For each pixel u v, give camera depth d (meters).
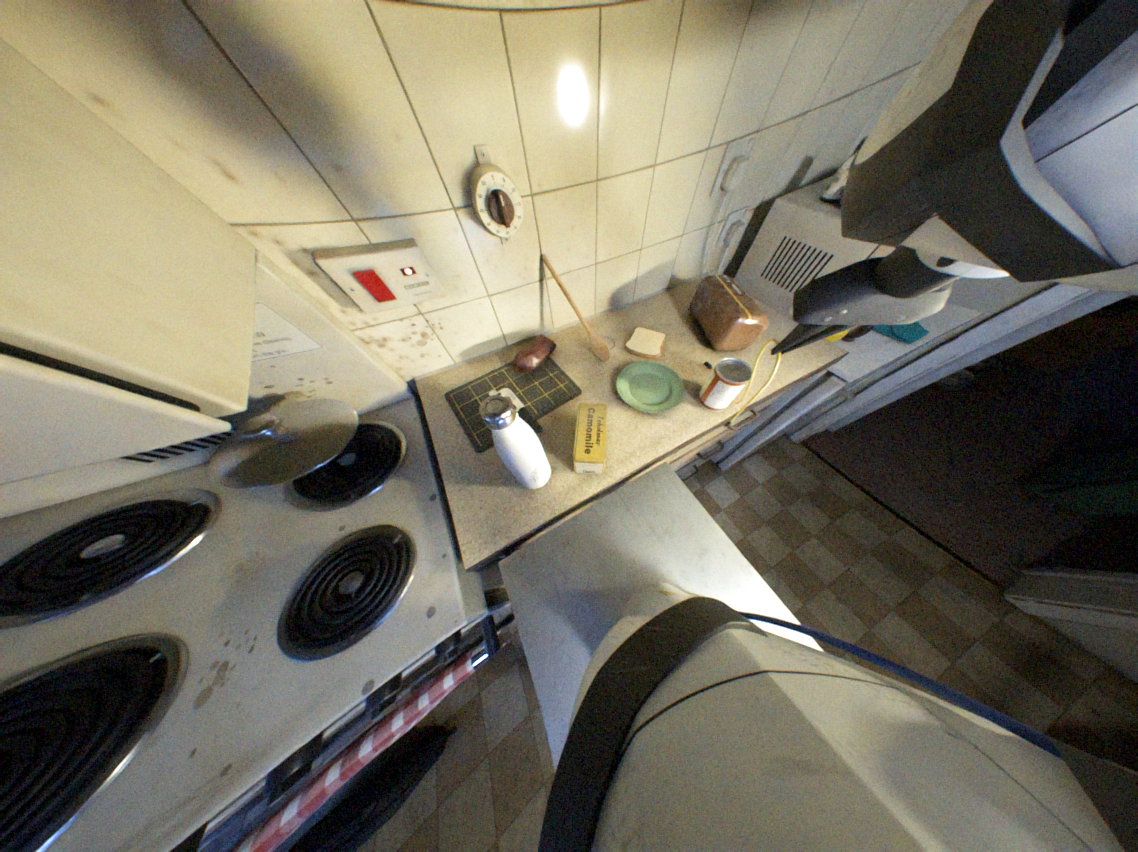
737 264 0.997
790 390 0.911
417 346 0.605
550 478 0.516
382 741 0.452
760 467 1.490
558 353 0.715
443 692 0.474
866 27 0.645
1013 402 1.724
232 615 0.428
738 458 1.284
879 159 0.135
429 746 0.888
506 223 0.475
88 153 0.290
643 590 0.402
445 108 0.394
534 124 0.445
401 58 0.361
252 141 0.359
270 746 0.362
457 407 0.611
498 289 0.597
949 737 0.098
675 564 0.432
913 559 1.263
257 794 0.465
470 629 0.530
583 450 0.464
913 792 0.080
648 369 0.662
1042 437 1.601
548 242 0.577
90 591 0.445
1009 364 1.882
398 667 0.386
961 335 0.954
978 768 0.092
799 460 1.514
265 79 0.341
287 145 0.367
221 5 0.317
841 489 1.426
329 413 0.471
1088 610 1.080
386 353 0.585
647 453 0.545
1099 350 1.728
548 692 0.357
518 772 0.930
